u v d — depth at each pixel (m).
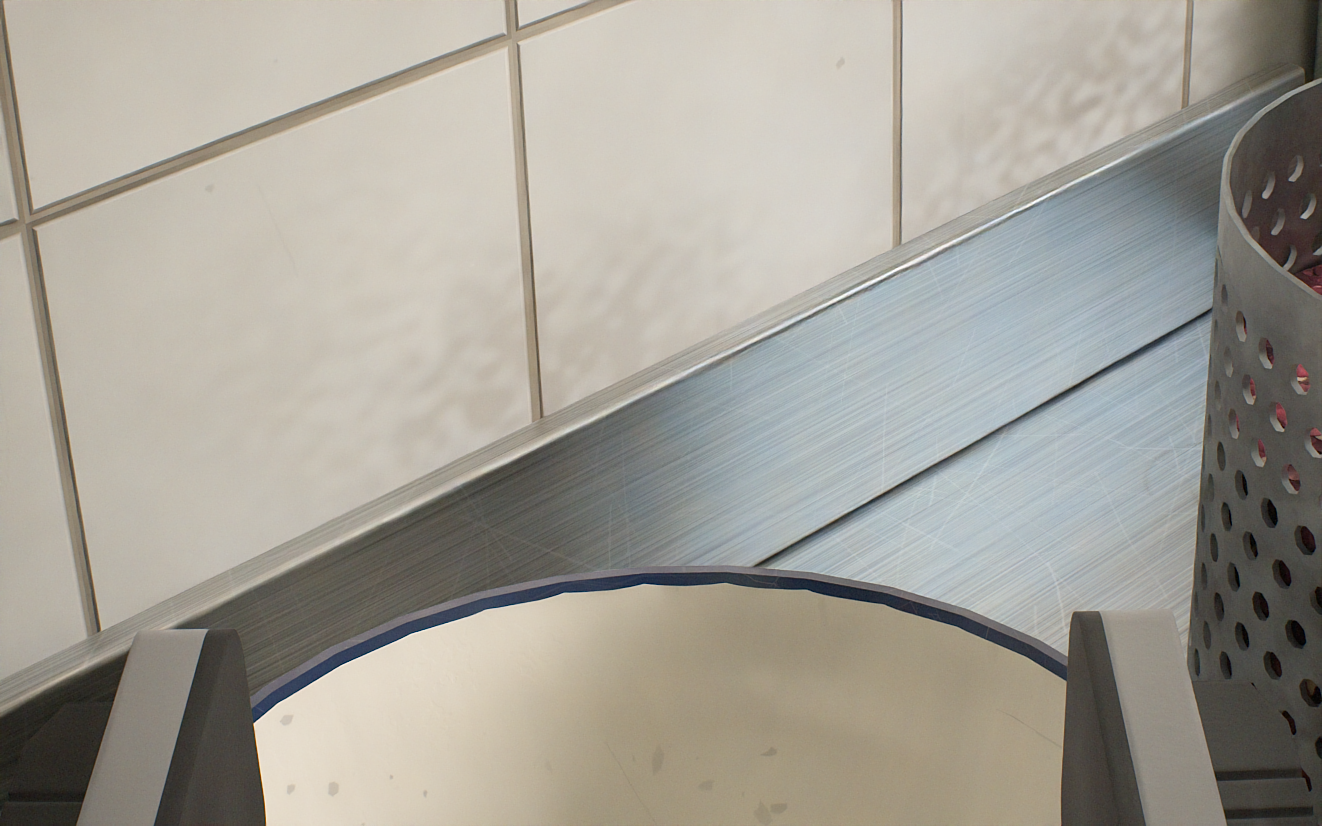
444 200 0.725
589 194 0.763
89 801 0.172
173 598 0.693
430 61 0.705
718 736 0.671
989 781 0.644
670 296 0.801
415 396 0.742
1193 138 0.933
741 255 0.816
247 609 0.700
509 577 0.766
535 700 0.666
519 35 0.724
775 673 0.667
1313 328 0.627
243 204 0.678
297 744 0.631
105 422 0.670
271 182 0.682
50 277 0.644
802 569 0.842
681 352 0.799
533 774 0.666
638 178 0.774
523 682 0.664
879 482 0.872
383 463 0.742
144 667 0.185
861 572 0.840
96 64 0.633
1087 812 0.183
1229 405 0.675
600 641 0.667
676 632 0.668
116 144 0.645
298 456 0.719
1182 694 0.179
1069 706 0.193
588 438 0.769
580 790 0.668
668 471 0.798
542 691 0.666
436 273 0.732
